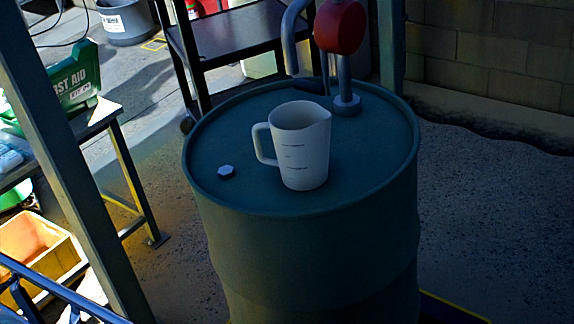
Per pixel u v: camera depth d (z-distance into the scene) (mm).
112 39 4664
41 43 4975
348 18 1281
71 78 2087
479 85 3289
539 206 2542
